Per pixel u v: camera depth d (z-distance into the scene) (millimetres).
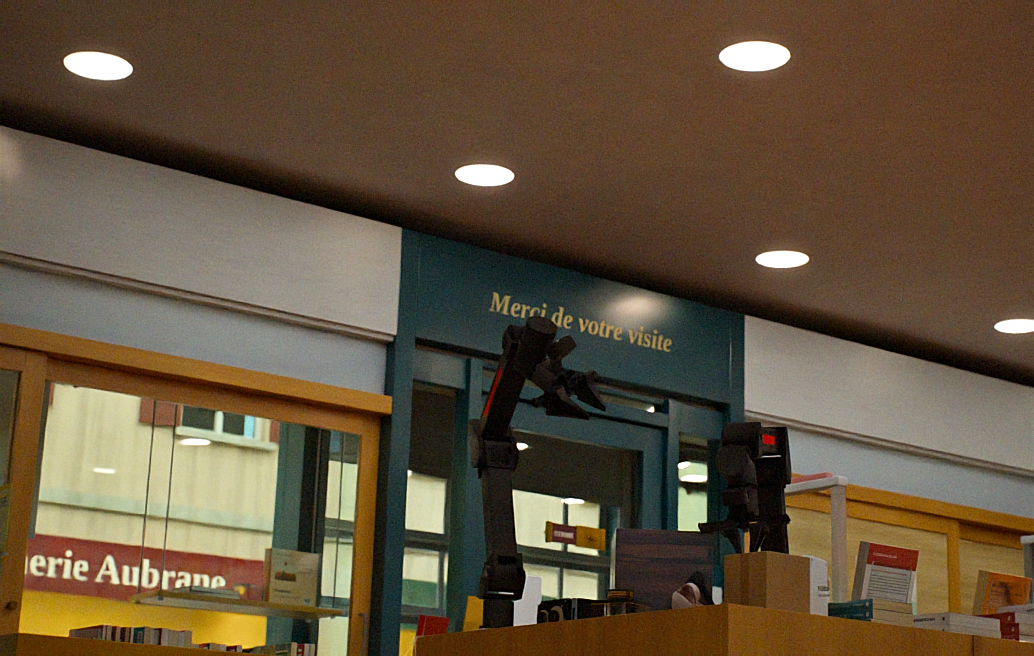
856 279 8227
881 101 6219
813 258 7946
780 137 6572
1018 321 8792
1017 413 9547
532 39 5818
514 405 3672
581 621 3193
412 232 7410
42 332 6368
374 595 7038
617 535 3471
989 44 5745
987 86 6066
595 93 6231
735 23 5654
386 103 6378
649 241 7789
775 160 6799
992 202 7172
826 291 8425
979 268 8010
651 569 3455
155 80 6243
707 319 8319
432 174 7065
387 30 5787
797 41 5769
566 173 7007
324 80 6196
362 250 7244
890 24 5626
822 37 5734
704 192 7166
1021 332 9001
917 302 8552
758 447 3467
